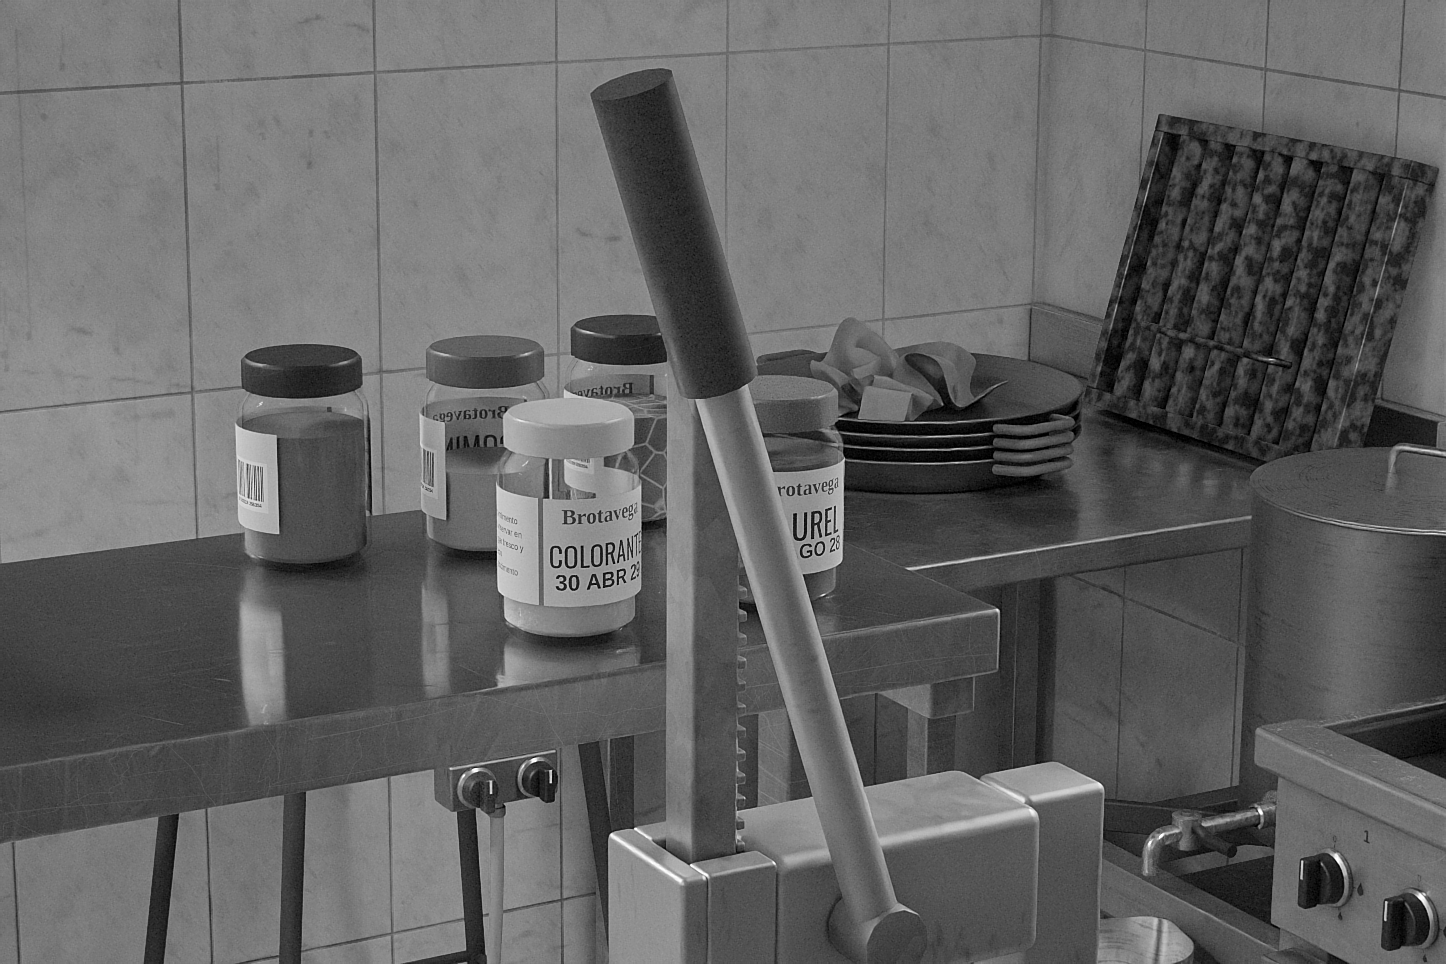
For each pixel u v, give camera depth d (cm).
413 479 401.5
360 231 390.5
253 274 384.7
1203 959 328.9
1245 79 400.2
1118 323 411.4
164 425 383.1
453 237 397.1
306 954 408.4
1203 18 406.2
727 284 106.8
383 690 124.8
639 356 146.9
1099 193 430.1
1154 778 434.4
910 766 350.7
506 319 403.3
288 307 387.9
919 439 364.3
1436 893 272.1
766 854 117.5
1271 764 284.7
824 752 113.4
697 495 113.5
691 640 114.9
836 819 114.6
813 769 113.9
